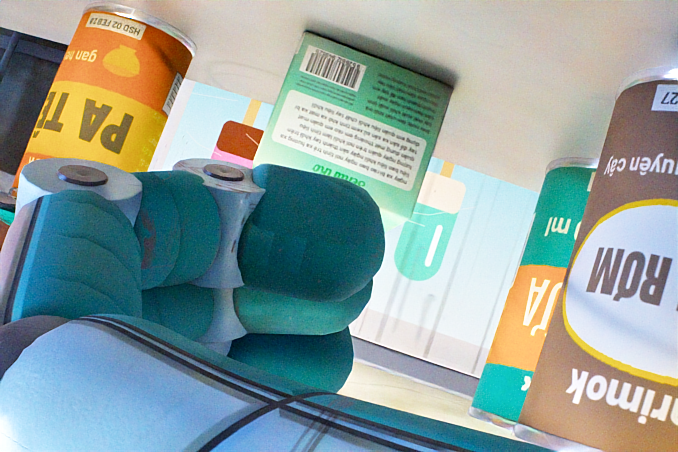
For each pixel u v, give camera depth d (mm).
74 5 357
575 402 224
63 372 61
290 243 125
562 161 352
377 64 309
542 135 334
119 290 84
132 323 68
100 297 79
